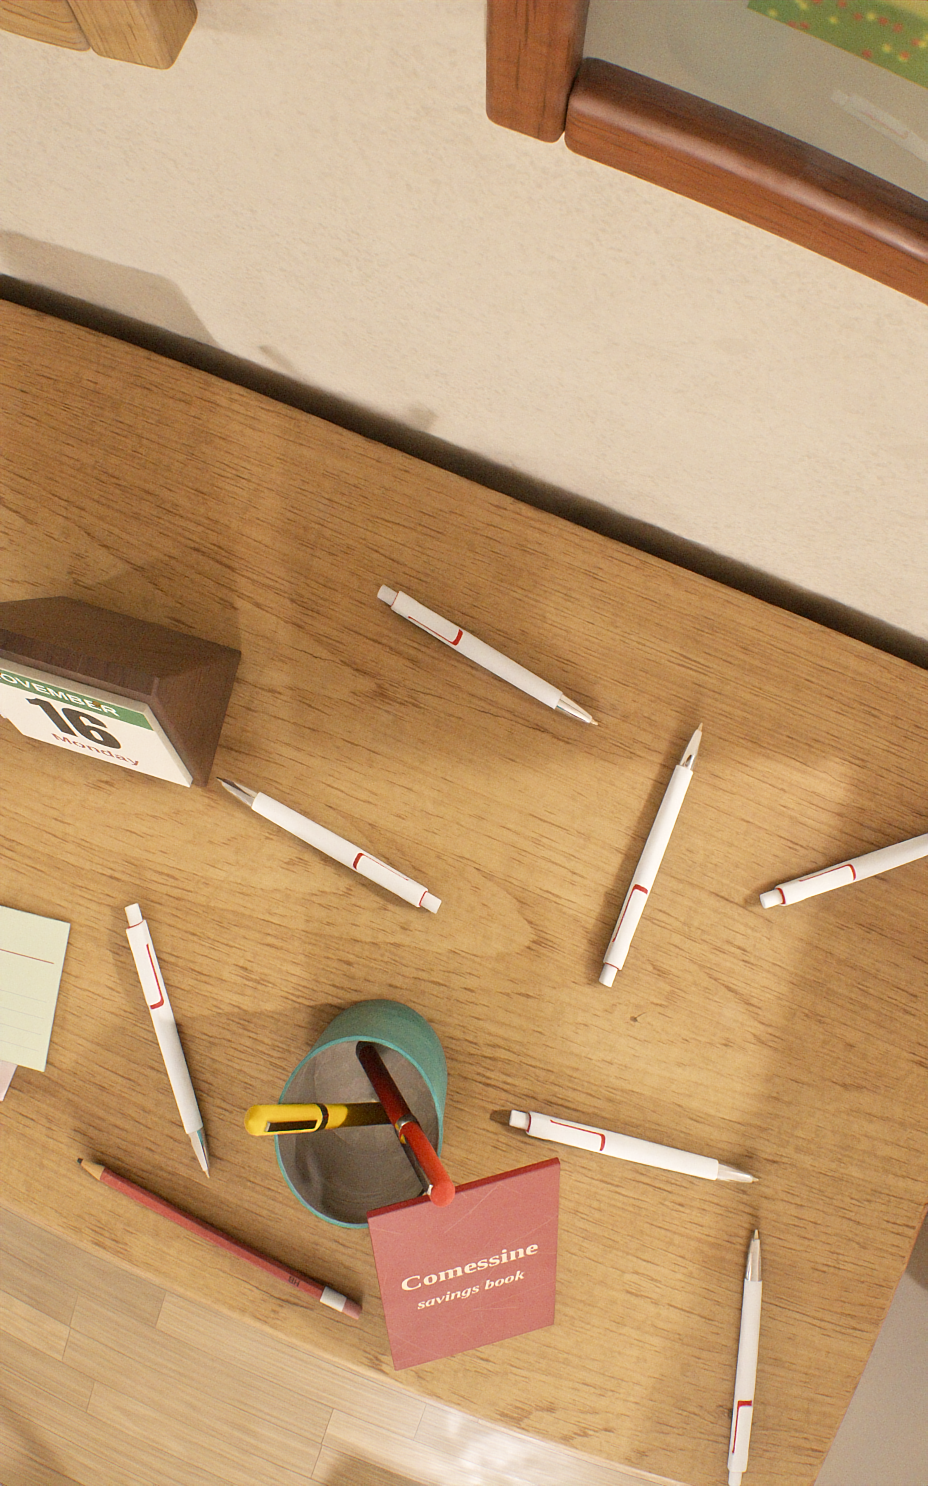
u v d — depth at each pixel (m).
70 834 0.541
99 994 0.536
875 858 0.528
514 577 0.546
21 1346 1.646
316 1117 0.443
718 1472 0.521
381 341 0.468
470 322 0.414
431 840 0.539
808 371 0.346
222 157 0.358
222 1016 0.535
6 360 0.555
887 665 0.543
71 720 0.478
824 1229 0.528
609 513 0.566
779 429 0.395
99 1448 1.636
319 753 0.542
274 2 0.260
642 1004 0.534
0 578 0.548
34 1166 0.532
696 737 0.533
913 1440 0.623
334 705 0.543
